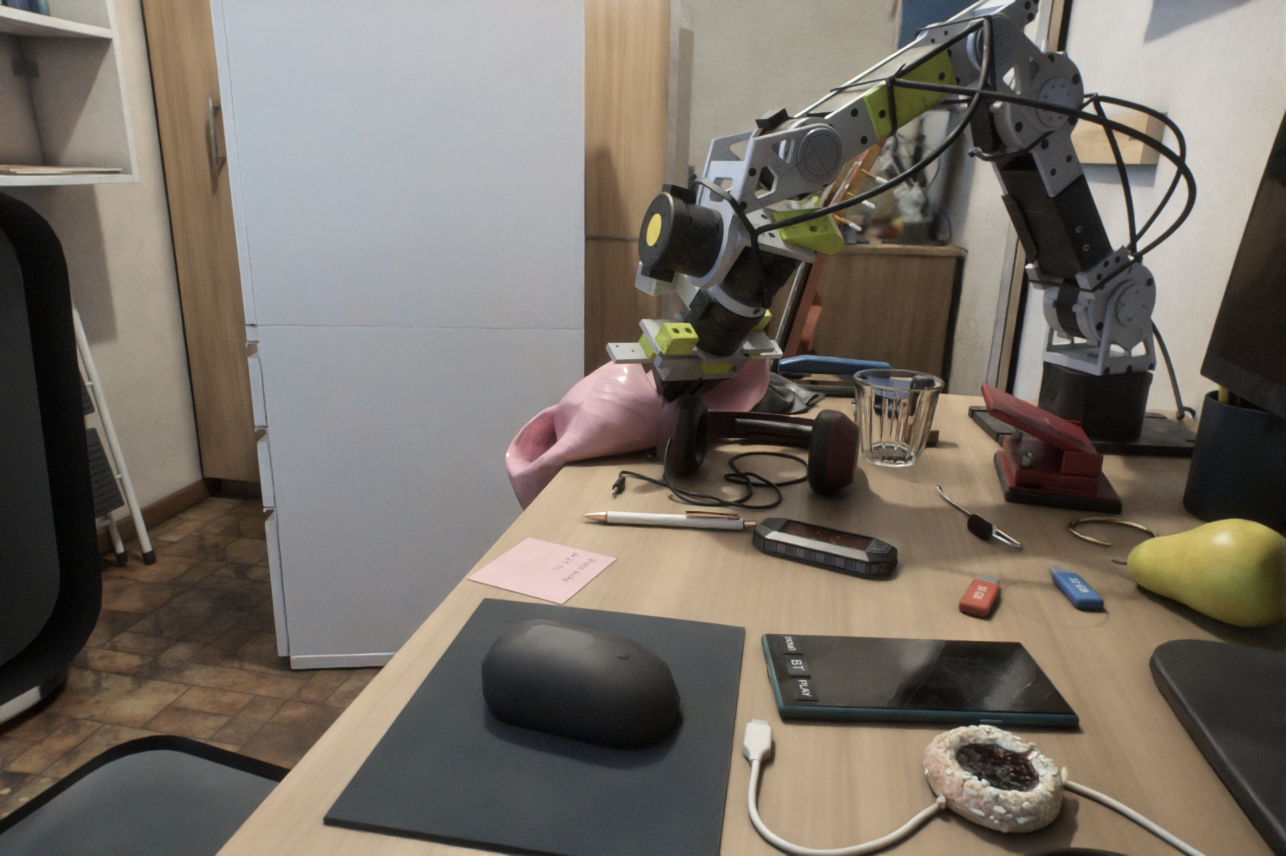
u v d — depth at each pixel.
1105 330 0.877
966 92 0.678
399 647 1.803
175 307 2.496
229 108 1.492
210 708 1.678
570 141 1.547
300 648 1.786
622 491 0.764
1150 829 0.391
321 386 1.638
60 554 0.778
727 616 0.560
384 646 1.800
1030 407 0.816
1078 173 0.816
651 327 0.787
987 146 0.804
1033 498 0.755
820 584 0.606
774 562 0.637
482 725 0.446
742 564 0.632
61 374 0.725
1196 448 0.740
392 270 1.587
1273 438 0.690
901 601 0.586
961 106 0.817
